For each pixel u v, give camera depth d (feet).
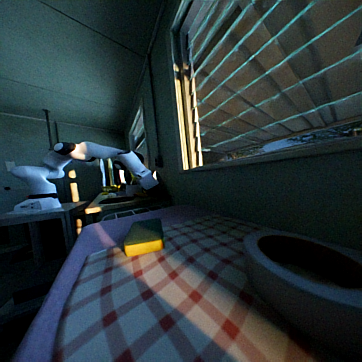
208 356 0.240
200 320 0.301
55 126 5.204
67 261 0.572
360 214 0.613
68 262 0.560
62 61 2.730
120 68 2.977
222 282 0.406
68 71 2.978
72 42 2.378
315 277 0.405
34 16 1.986
